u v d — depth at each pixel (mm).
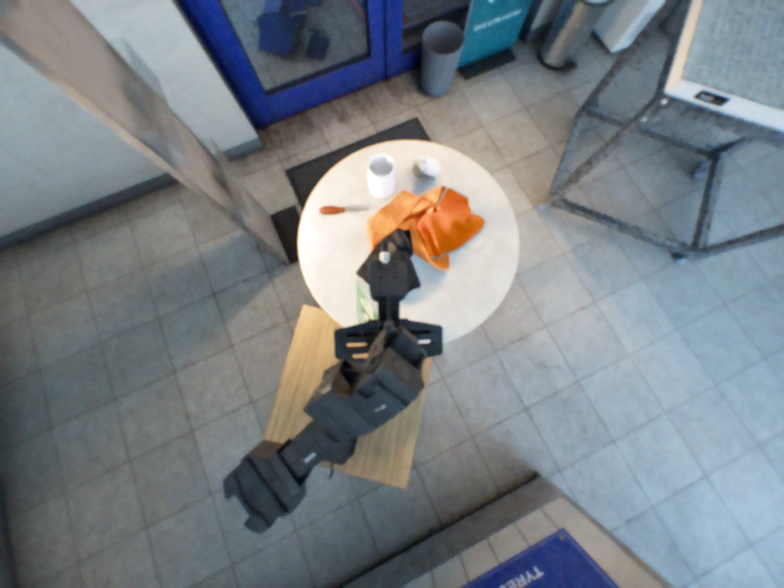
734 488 1276
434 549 1095
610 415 1340
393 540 1234
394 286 297
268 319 1438
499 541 995
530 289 1469
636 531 1240
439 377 1377
